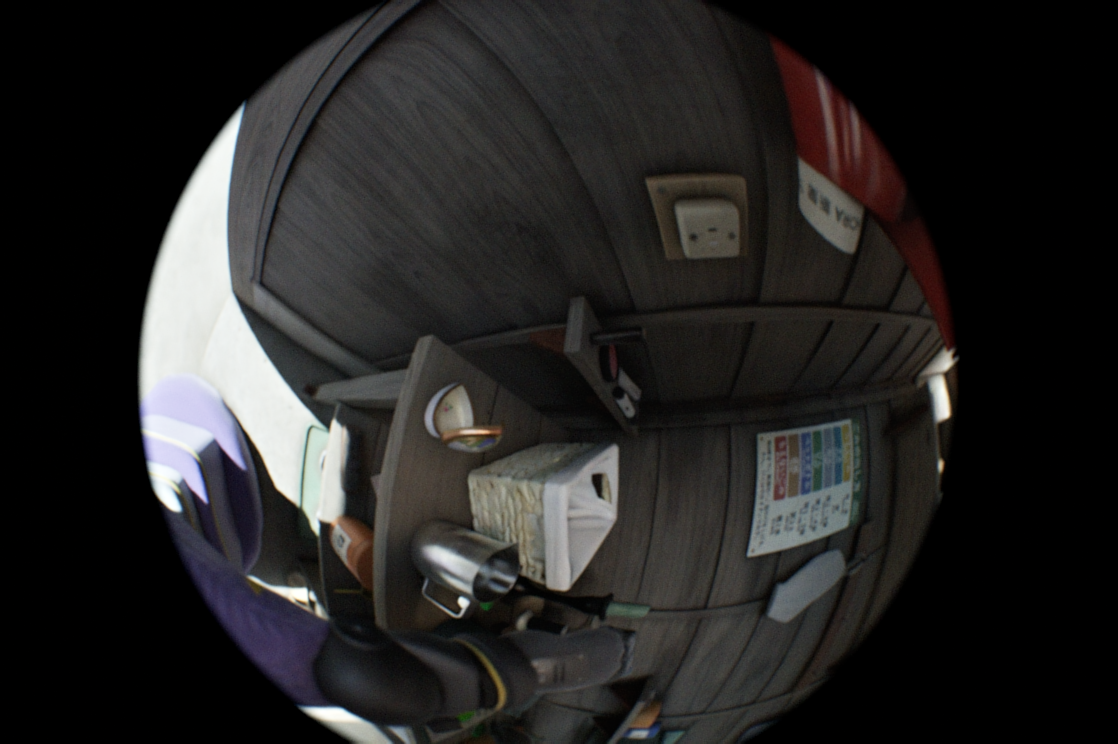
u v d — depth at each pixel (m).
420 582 0.228
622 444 0.596
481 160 0.163
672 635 0.322
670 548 0.442
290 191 0.126
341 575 0.339
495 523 0.318
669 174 0.150
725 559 0.367
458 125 0.127
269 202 0.114
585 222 0.221
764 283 0.213
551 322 0.372
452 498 0.307
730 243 0.153
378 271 0.296
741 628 0.241
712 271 0.233
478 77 0.083
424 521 0.261
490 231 0.239
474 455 0.354
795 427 0.400
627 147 0.137
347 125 0.086
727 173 0.127
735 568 0.344
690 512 0.460
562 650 0.097
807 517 0.289
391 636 0.056
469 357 0.505
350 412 0.484
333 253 0.251
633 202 0.185
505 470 0.336
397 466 0.243
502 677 0.061
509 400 0.436
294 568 0.349
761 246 0.180
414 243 0.258
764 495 0.380
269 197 0.107
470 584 0.191
